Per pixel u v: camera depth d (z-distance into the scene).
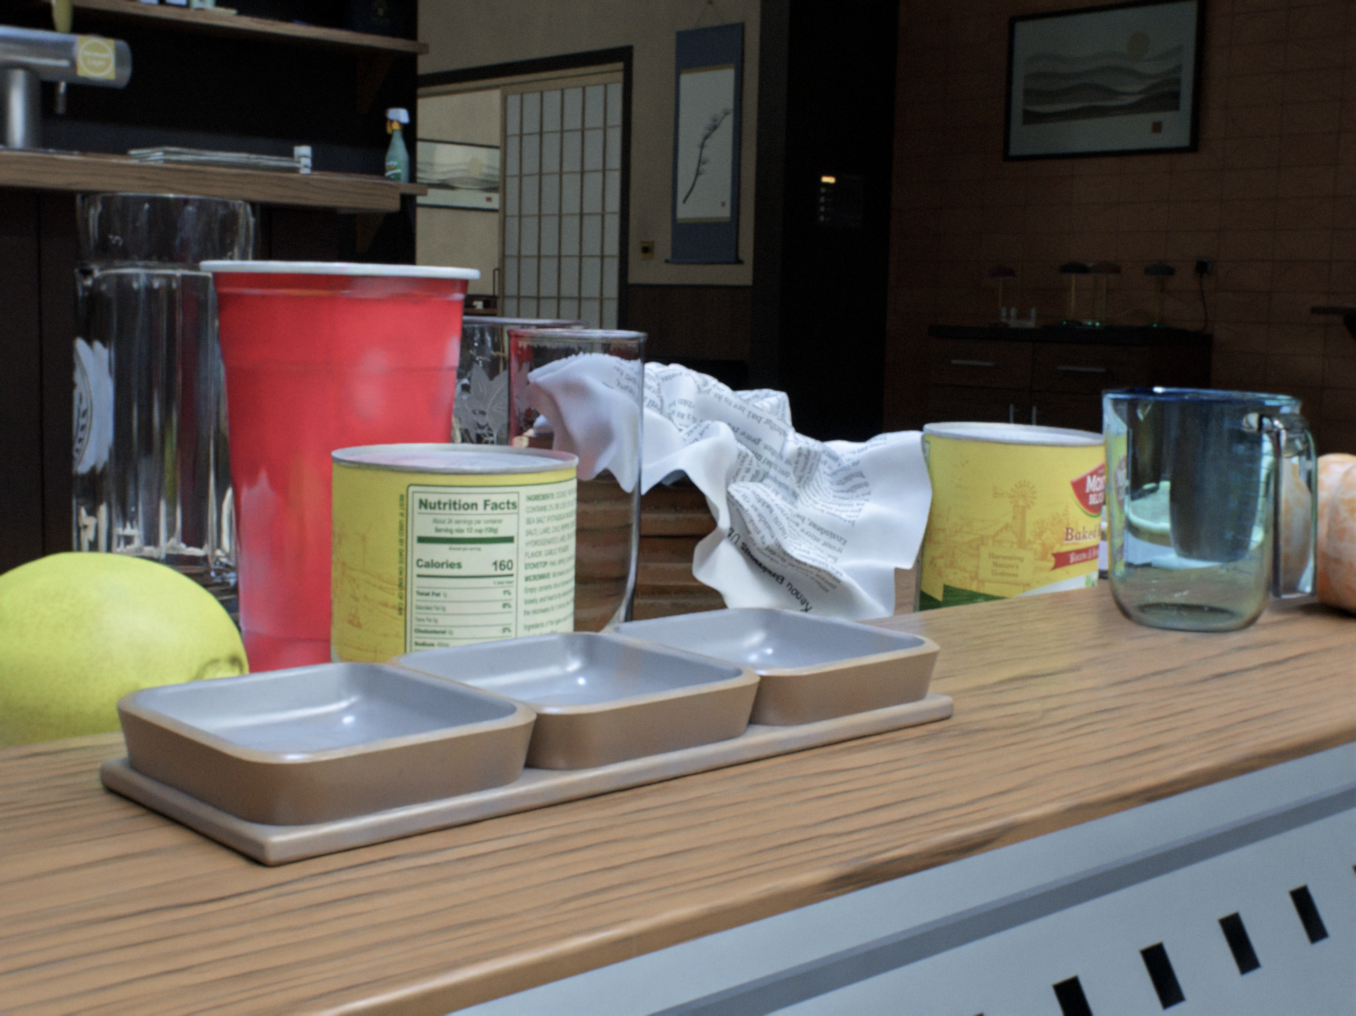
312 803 0.332
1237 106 5.795
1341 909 0.427
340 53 5.226
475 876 0.324
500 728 0.358
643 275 8.031
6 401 2.466
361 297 0.592
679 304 7.862
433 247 11.128
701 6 7.648
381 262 5.393
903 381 6.923
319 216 2.766
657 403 0.692
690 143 7.728
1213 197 5.879
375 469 0.519
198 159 2.579
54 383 2.509
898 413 6.951
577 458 0.551
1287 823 0.427
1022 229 6.460
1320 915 0.443
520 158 8.737
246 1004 0.263
